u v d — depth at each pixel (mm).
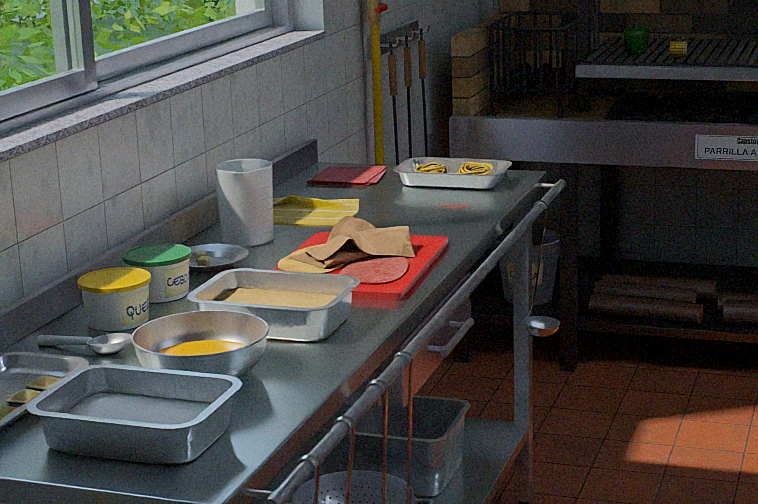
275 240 2974
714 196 5157
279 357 2295
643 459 4005
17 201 2440
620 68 4393
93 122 2654
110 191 2742
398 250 2759
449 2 4856
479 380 4635
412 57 4500
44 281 2537
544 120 4468
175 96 2976
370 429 3536
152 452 1900
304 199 3219
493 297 4916
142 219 2872
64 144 2574
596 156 4446
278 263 2727
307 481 3152
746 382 4533
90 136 2659
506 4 5087
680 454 4028
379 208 3202
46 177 2523
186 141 3038
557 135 4468
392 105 4339
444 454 3273
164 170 2950
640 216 5267
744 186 5112
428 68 4670
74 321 2506
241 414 2070
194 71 3145
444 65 4843
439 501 3258
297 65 3601
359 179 3449
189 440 1894
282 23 3755
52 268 2560
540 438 4172
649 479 3879
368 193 3342
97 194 2696
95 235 2698
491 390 4548
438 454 3245
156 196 2923
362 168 3562
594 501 3764
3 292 2416
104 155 2712
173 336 2300
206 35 3392
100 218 2712
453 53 4549
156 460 1904
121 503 1831
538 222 5402
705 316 4645
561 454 4058
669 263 5229
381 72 4223
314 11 3754
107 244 2744
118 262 2726
